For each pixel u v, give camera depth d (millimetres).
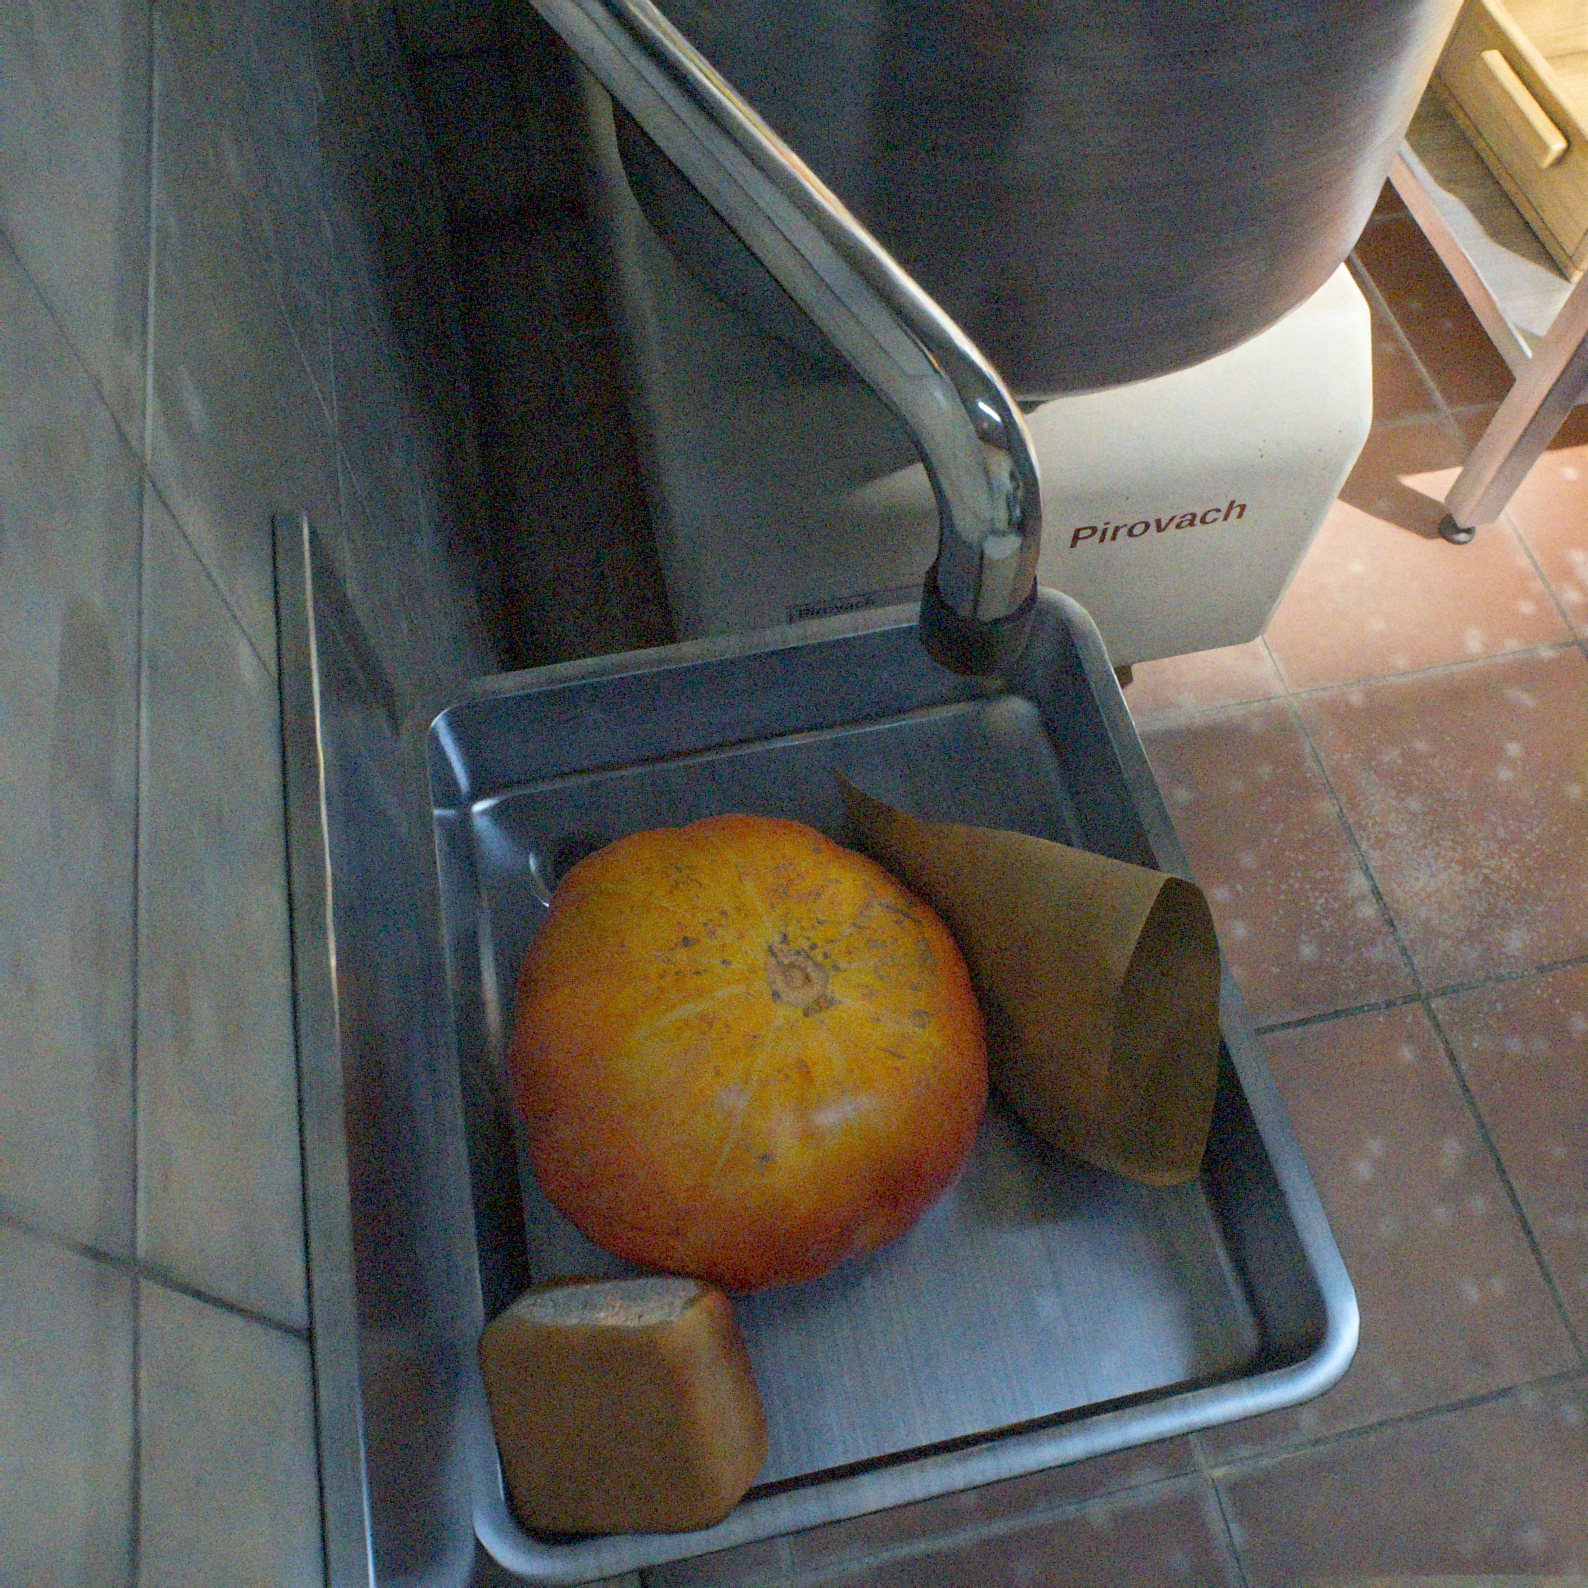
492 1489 427
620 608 1303
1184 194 647
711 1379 415
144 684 314
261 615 426
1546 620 1311
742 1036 449
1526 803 1216
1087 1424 438
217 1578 259
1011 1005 514
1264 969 1139
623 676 572
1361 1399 983
